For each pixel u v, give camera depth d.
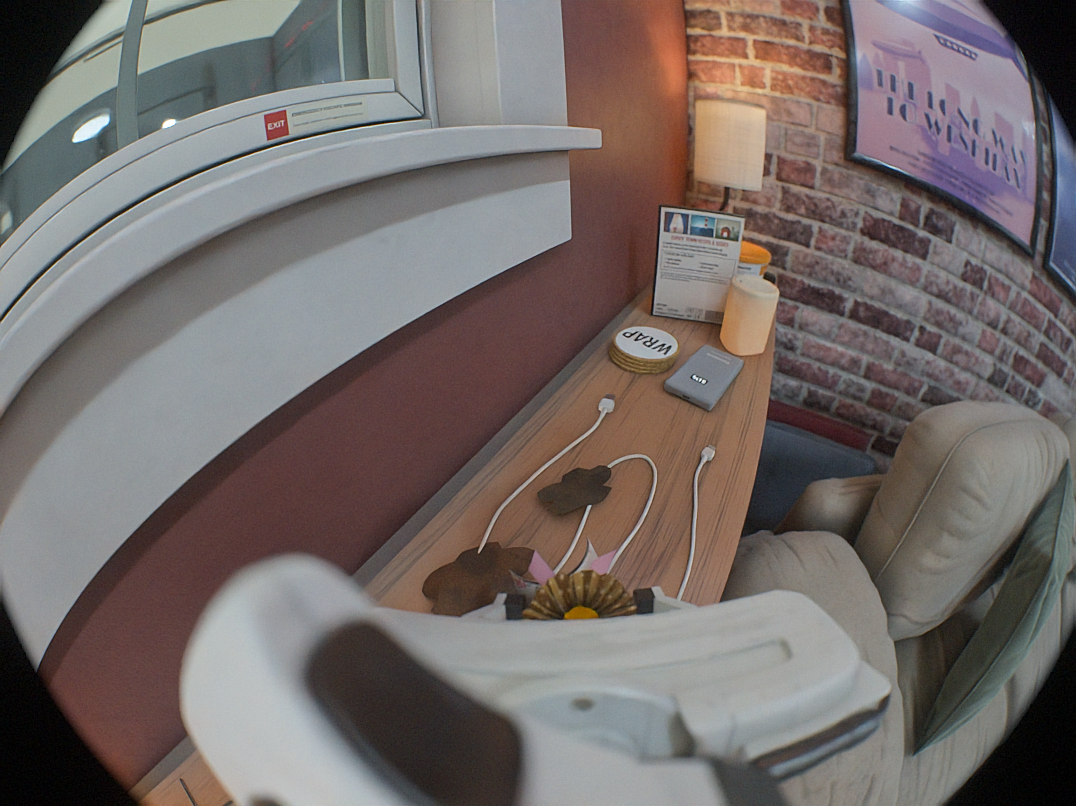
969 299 0.434
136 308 0.082
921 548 0.254
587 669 0.094
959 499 0.211
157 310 0.092
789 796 0.119
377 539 0.280
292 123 0.161
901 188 0.457
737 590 0.386
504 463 0.361
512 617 0.161
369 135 0.212
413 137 0.153
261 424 0.171
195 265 0.103
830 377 0.813
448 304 0.280
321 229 0.155
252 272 0.130
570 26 0.261
